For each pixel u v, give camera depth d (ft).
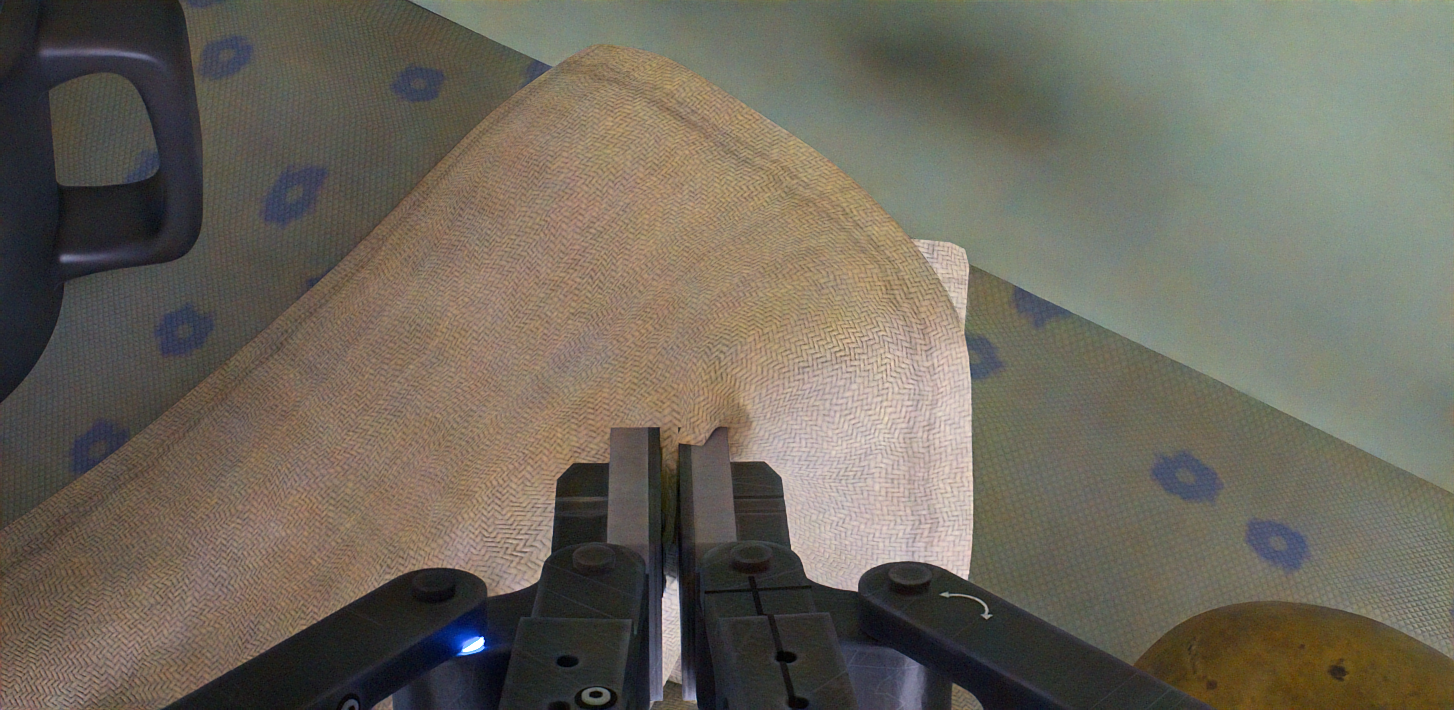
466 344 1.103
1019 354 1.339
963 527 1.036
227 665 1.051
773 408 0.972
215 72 1.368
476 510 1.000
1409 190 1.359
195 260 1.280
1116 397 1.330
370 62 1.397
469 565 0.989
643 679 0.842
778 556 0.849
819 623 0.768
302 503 1.092
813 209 1.076
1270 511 1.295
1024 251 1.575
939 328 1.025
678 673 1.127
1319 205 1.405
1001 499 1.268
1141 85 1.400
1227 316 1.526
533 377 1.057
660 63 1.182
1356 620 1.025
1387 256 1.411
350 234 1.309
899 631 0.809
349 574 1.036
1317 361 1.517
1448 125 1.306
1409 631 1.255
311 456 1.109
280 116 1.355
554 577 0.824
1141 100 1.410
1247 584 1.258
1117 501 1.280
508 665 0.731
